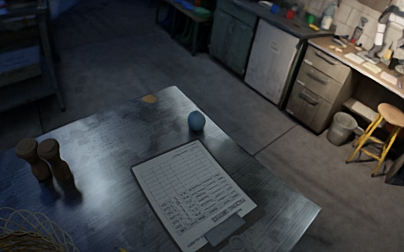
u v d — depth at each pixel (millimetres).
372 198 1832
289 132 2119
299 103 2131
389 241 1511
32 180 222
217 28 2331
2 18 401
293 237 490
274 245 453
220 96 2103
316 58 1897
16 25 948
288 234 492
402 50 2198
